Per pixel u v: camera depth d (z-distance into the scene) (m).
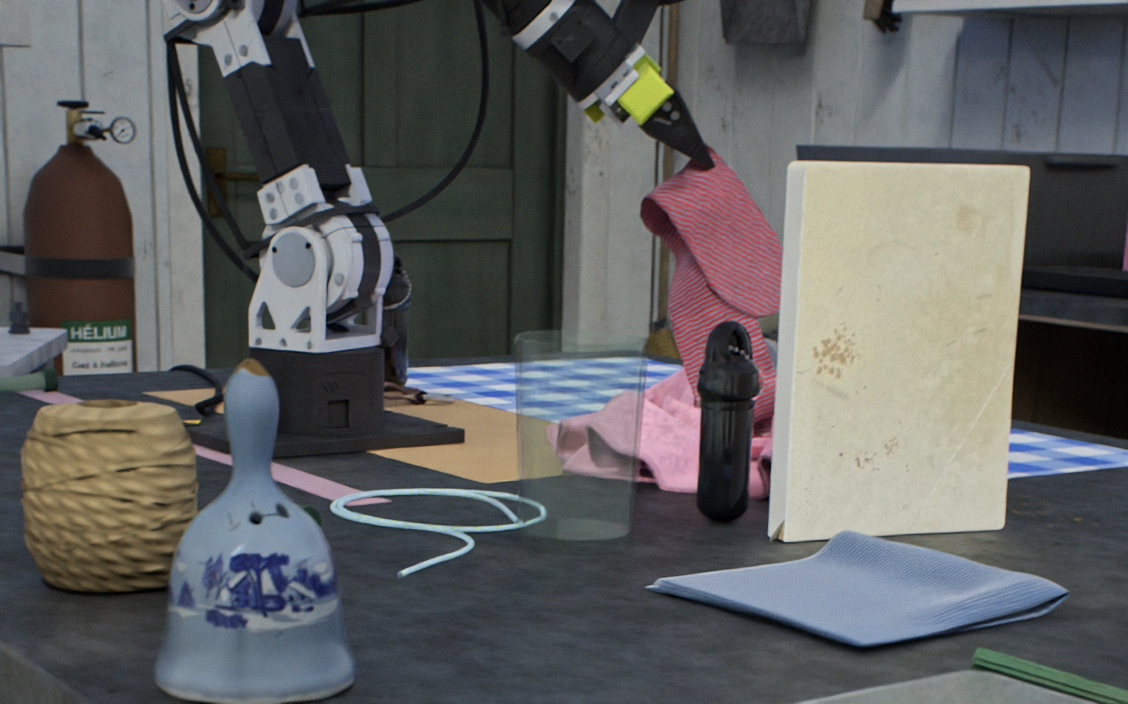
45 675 0.852
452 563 1.083
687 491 1.307
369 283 1.431
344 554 1.097
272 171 1.409
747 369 1.187
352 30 4.388
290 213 1.404
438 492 1.274
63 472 0.966
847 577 1.050
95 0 3.957
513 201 4.702
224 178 4.239
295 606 0.811
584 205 4.689
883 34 4.100
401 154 4.525
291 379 1.422
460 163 1.515
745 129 4.497
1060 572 1.103
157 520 0.981
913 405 1.171
